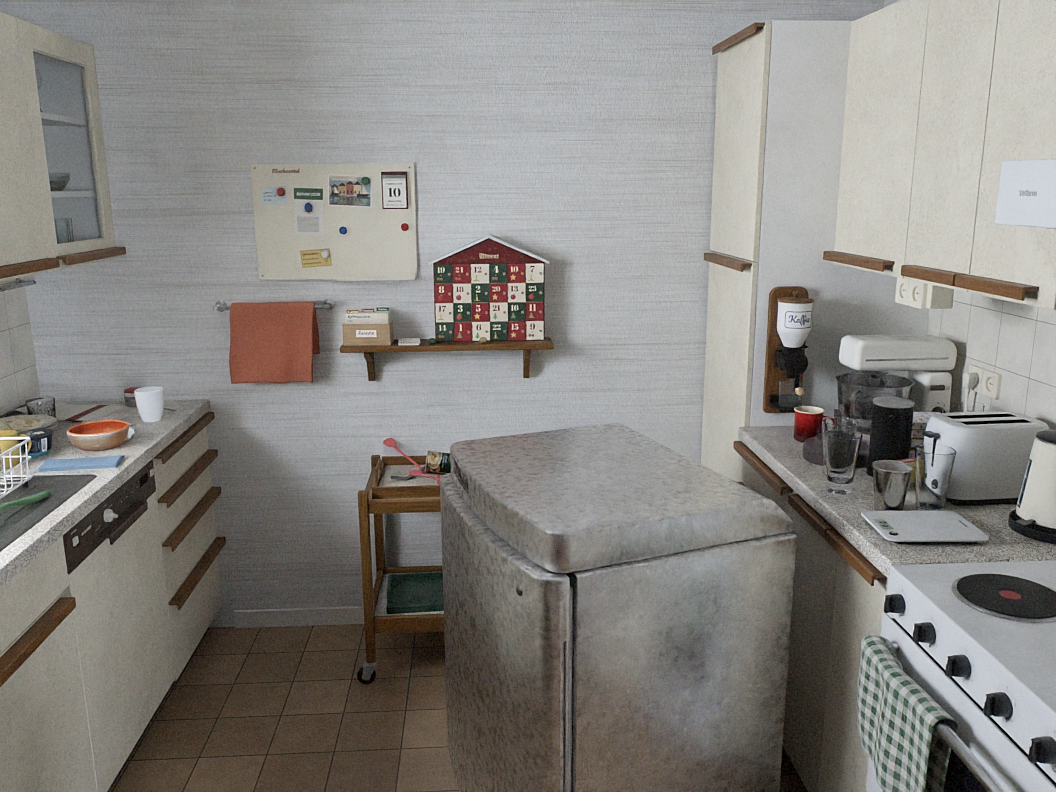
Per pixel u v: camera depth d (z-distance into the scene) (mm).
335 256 3088
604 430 2523
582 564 1810
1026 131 1742
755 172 2633
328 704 2883
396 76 2975
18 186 2393
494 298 3089
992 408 2420
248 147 2998
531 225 3118
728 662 2002
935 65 2076
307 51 2940
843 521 2004
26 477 2256
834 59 2551
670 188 3119
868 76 2425
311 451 3257
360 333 3047
